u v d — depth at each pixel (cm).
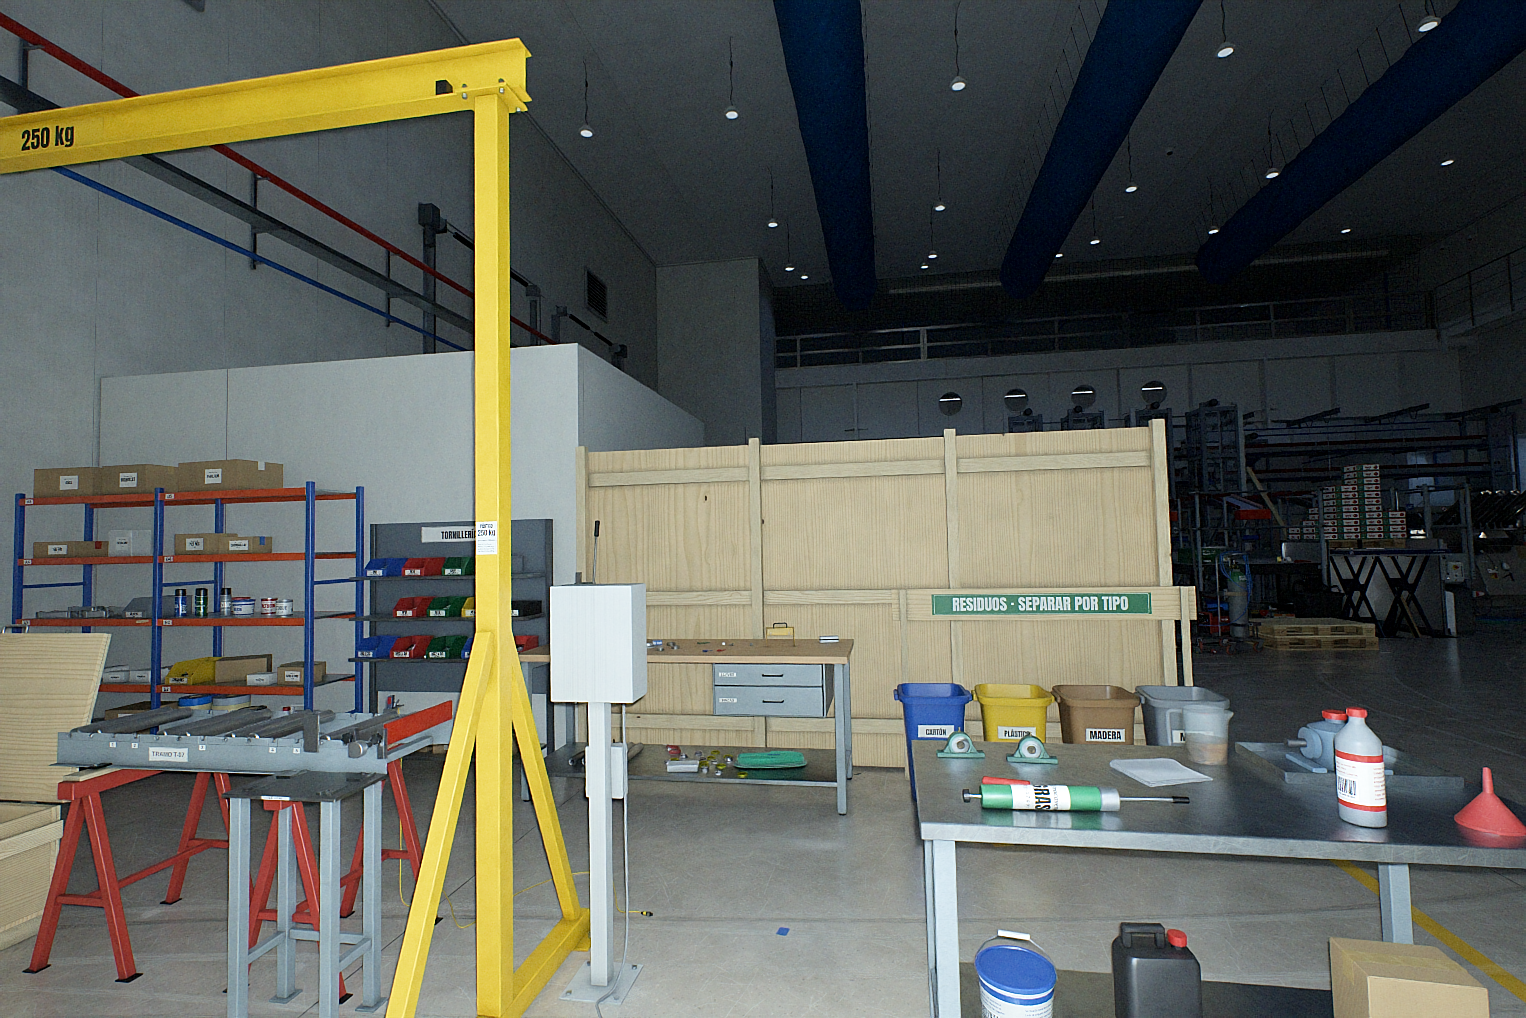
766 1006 233.2
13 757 304.1
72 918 300.1
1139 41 940.2
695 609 498.5
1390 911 202.5
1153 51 954.4
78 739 273.6
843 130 1129.0
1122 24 934.7
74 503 514.6
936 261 2062.3
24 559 519.4
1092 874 319.3
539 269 1352.5
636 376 1862.7
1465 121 1410.6
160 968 262.2
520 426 523.9
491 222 228.7
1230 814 165.9
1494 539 1176.8
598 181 1569.1
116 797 450.1
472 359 532.9
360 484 544.6
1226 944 262.7
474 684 213.3
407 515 536.6
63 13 571.2
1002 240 1926.8
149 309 631.2
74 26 578.7
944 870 167.8
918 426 2166.1
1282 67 1234.4
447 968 258.3
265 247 752.0
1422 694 652.4
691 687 496.6
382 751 249.1
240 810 226.9
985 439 469.7
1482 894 294.5
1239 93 1304.8
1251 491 1083.9
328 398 552.7
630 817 398.3
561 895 268.3
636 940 273.9
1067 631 455.9
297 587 550.2
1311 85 1286.0
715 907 297.5
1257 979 241.7
